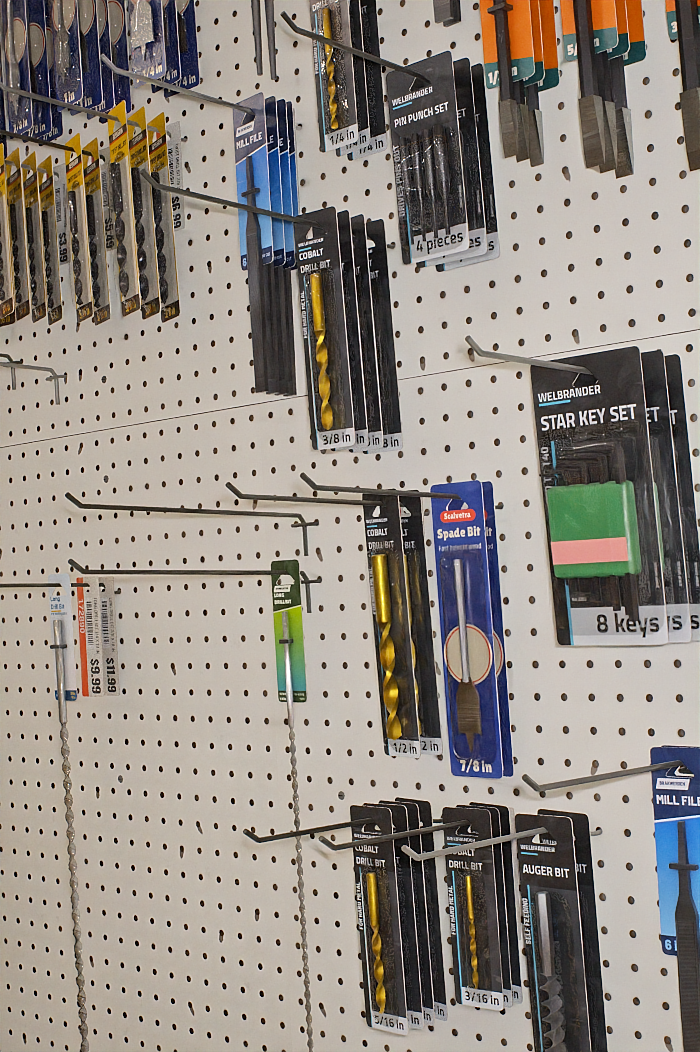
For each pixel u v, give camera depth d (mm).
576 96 1165
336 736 1340
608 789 1152
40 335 1623
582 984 1111
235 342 1421
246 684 1416
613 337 1145
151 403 1502
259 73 1346
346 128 1258
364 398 1236
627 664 1140
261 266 1322
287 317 1347
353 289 1238
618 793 1146
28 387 1638
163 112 1435
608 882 1153
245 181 1339
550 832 1122
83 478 1576
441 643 1260
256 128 1325
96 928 1570
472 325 1235
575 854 1138
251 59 1404
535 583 1196
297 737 1372
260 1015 1408
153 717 1505
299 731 1370
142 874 1519
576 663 1171
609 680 1151
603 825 1155
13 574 1668
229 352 1427
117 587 1540
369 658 1313
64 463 1597
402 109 1203
